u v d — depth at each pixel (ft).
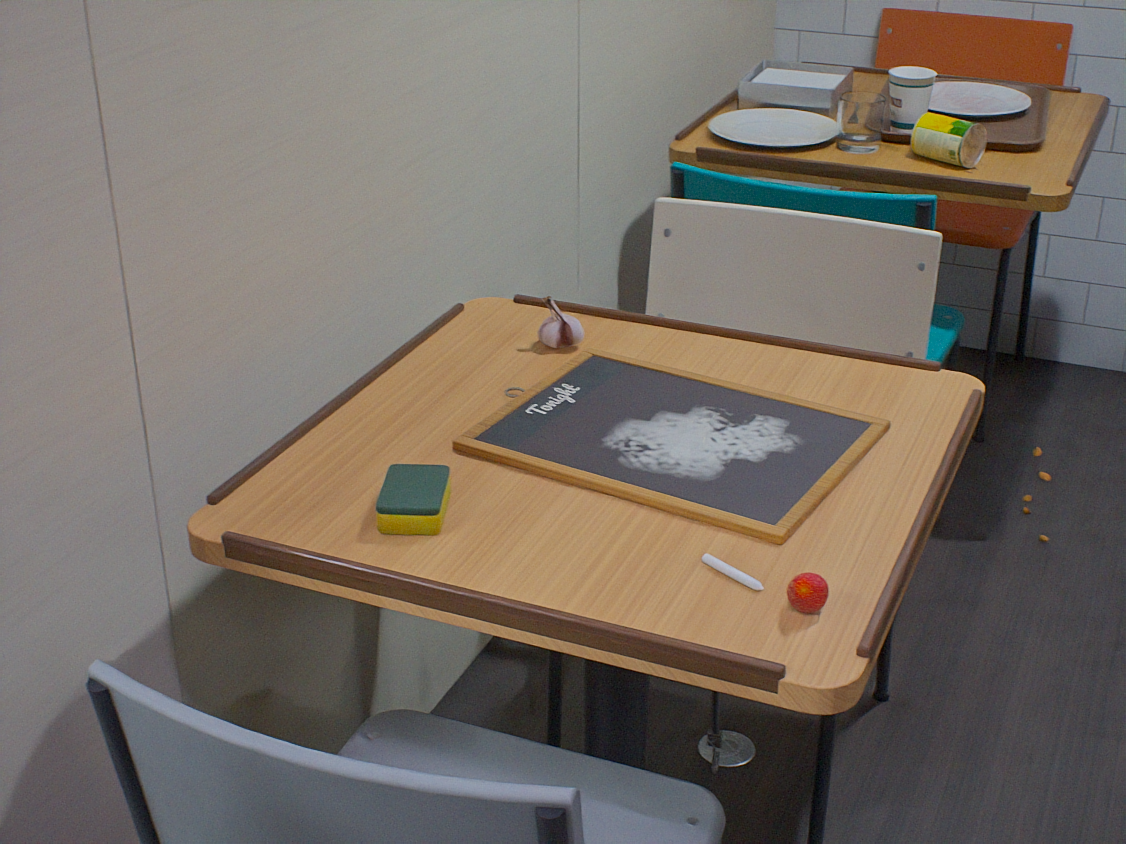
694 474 5.354
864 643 4.436
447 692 8.285
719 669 4.409
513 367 6.235
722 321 7.555
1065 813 7.409
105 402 5.167
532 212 8.204
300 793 3.779
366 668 7.341
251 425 6.027
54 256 4.806
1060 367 12.024
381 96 6.506
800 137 9.122
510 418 5.749
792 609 4.653
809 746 7.868
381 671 7.498
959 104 9.728
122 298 5.152
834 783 7.610
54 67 4.657
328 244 6.321
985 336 12.281
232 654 6.199
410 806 3.664
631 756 6.115
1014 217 10.634
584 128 8.671
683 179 7.955
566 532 5.064
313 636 6.799
